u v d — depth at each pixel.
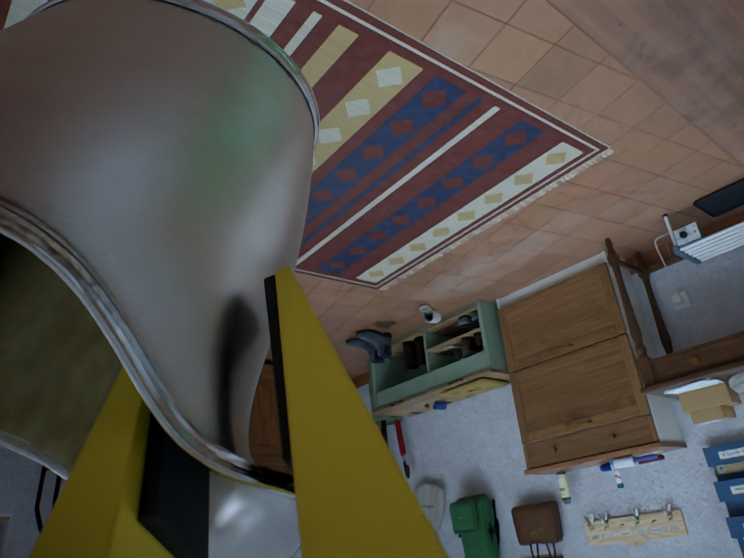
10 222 0.067
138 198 0.078
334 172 2.336
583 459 3.022
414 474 4.243
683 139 2.414
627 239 3.200
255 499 0.077
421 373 4.417
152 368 0.066
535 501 3.482
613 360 3.063
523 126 2.212
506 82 1.993
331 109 2.009
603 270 3.242
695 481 2.879
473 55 1.866
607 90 2.088
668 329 3.175
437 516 3.901
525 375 3.434
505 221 2.863
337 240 2.835
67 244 0.069
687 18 0.485
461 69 1.910
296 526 0.075
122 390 0.072
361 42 1.763
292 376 0.065
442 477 4.047
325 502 0.050
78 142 0.080
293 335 0.072
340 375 0.063
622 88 2.088
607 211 2.890
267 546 0.078
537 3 1.712
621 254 3.369
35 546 0.055
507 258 3.242
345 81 1.899
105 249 0.072
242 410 0.077
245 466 0.063
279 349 0.073
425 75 1.916
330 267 3.086
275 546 0.078
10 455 3.378
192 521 0.066
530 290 3.608
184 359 0.071
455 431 4.071
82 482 0.060
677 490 2.928
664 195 2.813
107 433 0.066
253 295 0.087
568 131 2.271
